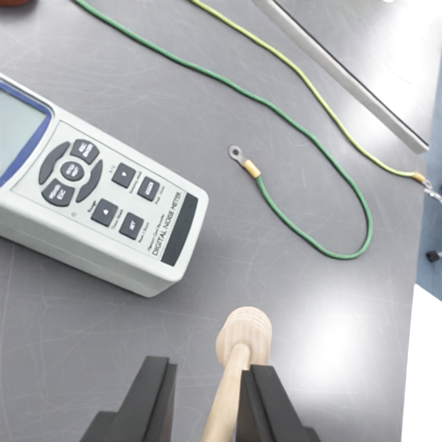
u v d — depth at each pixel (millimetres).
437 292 1876
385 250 387
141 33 326
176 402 229
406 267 394
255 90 376
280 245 317
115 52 304
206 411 236
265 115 370
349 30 526
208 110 333
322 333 305
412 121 522
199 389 239
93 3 311
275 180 343
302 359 286
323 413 278
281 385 75
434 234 2059
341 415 286
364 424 293
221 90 351
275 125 372
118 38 311
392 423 308
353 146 428
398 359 338
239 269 287
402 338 351
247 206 315
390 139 475
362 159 427
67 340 212
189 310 254
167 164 289
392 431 305
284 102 393
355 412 293
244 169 329
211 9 381
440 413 384
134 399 63
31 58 264
